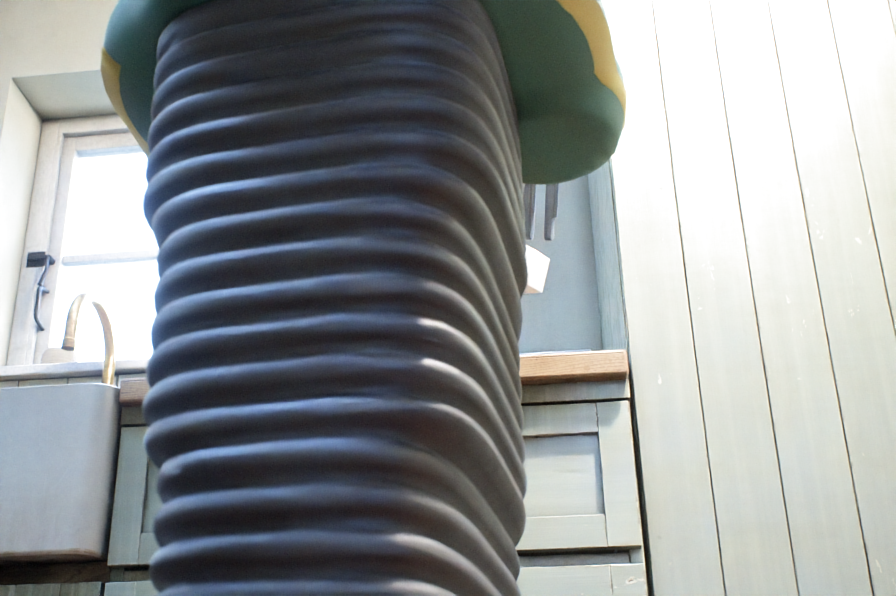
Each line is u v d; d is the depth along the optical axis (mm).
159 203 973
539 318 2198
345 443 796
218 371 850
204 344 862
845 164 1659
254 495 794
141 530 1558
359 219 876
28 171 2693
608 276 1882
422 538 795
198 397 851
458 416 844
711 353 1568
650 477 1508
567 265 2237
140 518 1561
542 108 1153
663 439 1527
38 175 2717
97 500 1560
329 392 831
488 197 968
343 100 930
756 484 1485
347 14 963
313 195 899
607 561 1472
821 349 1548
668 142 1716
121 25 1088
